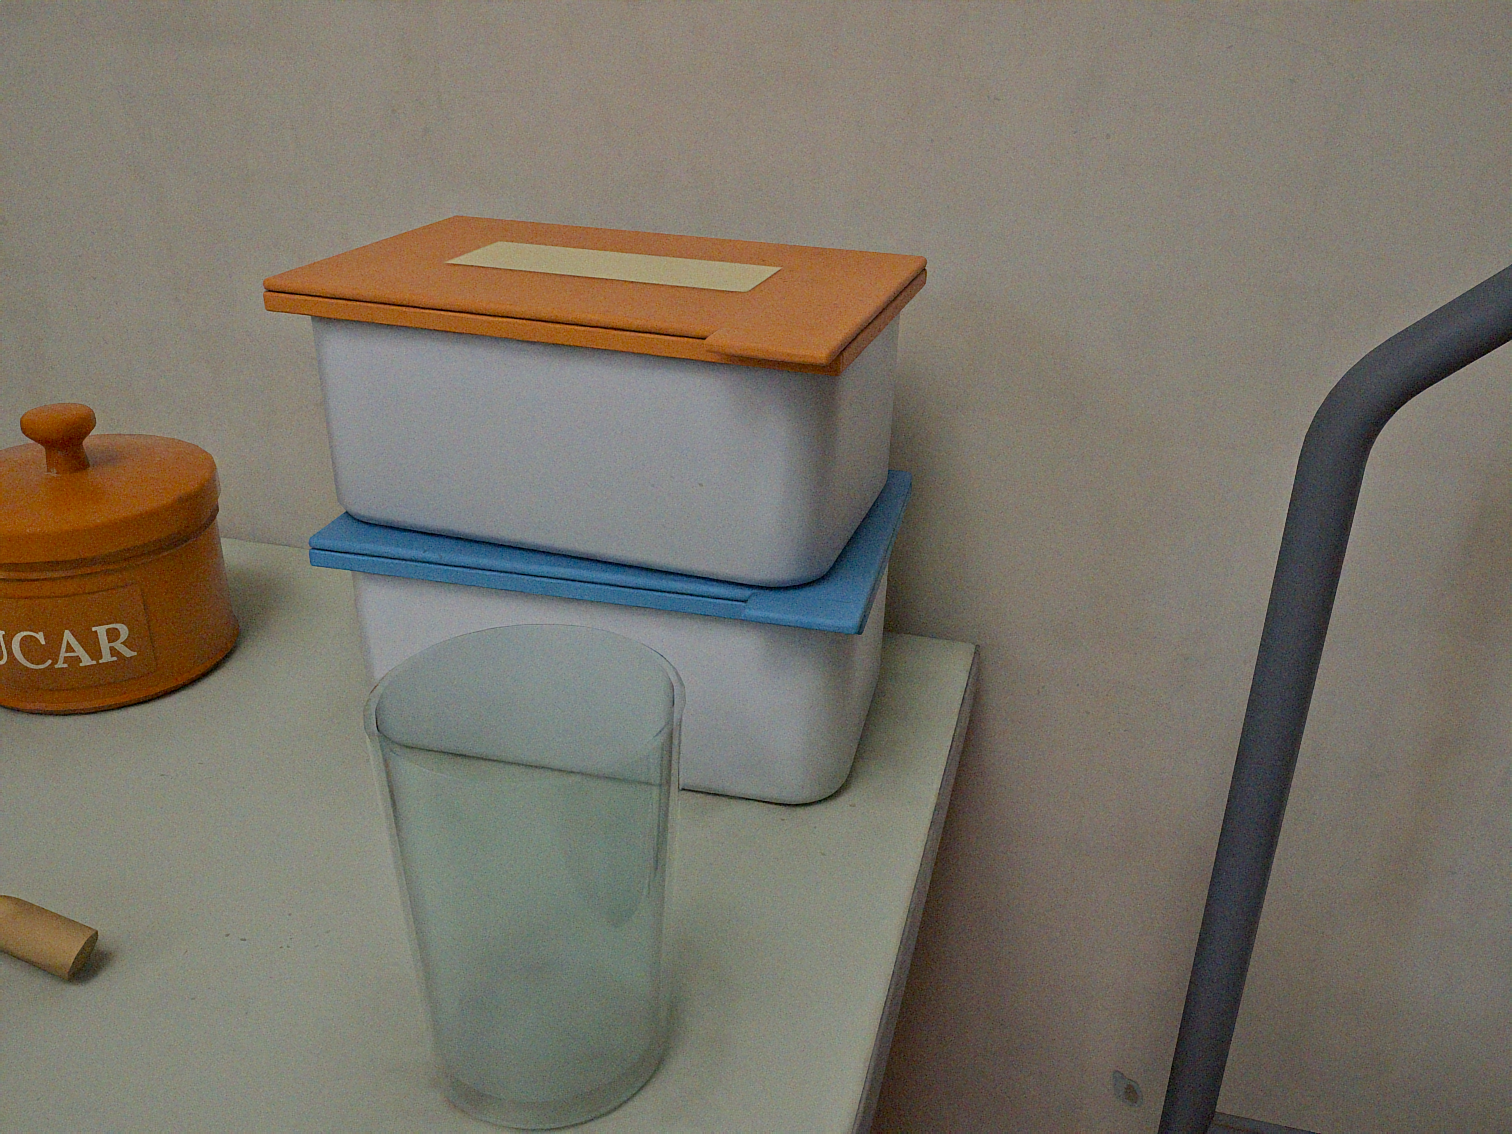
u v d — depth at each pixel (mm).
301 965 354
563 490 391
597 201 507
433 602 418
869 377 399
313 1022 336
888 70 460
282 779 432
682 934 369
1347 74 425
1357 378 359
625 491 384
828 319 360
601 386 373
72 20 533
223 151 540
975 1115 651
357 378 397
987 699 553
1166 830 556
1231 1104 607
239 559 584
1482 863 525
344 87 515
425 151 517
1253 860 425
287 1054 326
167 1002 341
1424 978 554
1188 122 442
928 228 479
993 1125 650
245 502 611
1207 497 493
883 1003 348
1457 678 497
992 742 561
